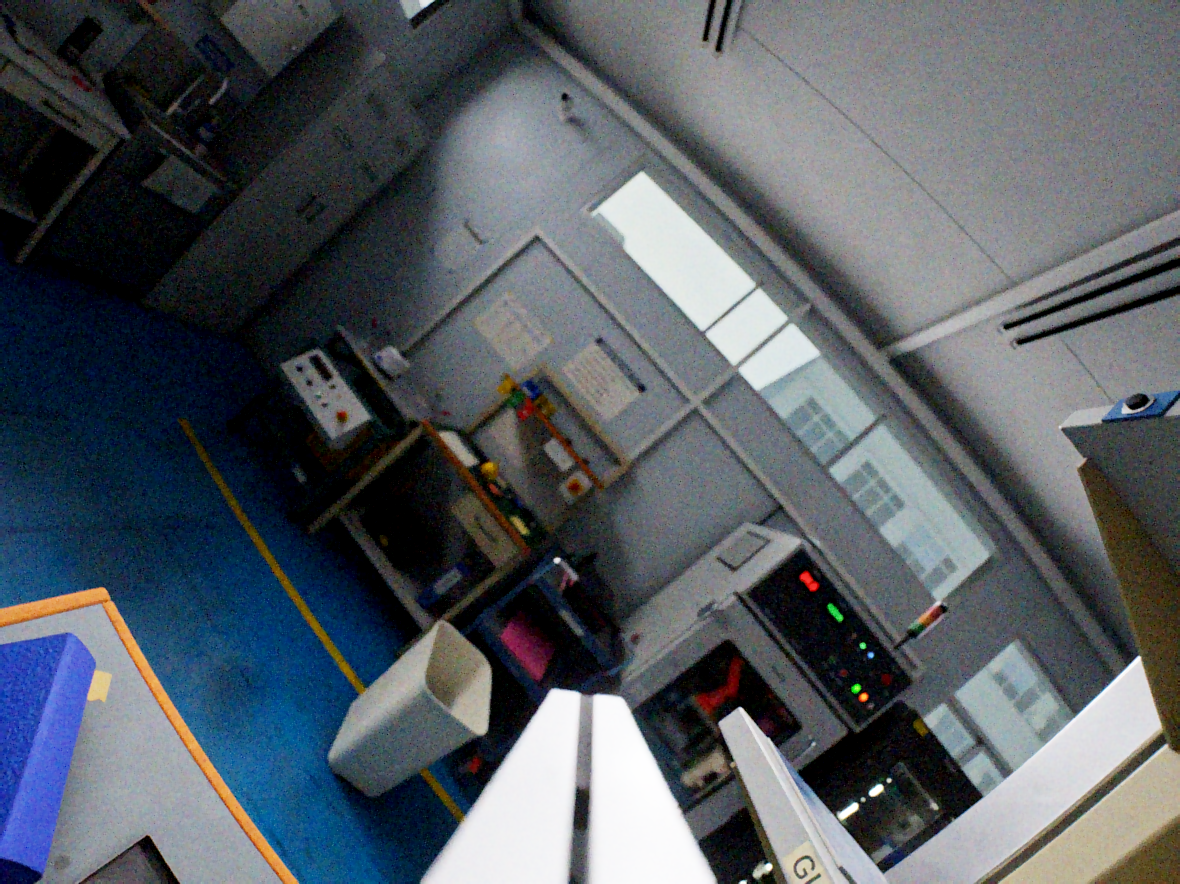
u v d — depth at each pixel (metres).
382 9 2.148
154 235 1.901
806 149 1.861
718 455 2.444
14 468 1.091
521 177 2.676
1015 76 1.034
